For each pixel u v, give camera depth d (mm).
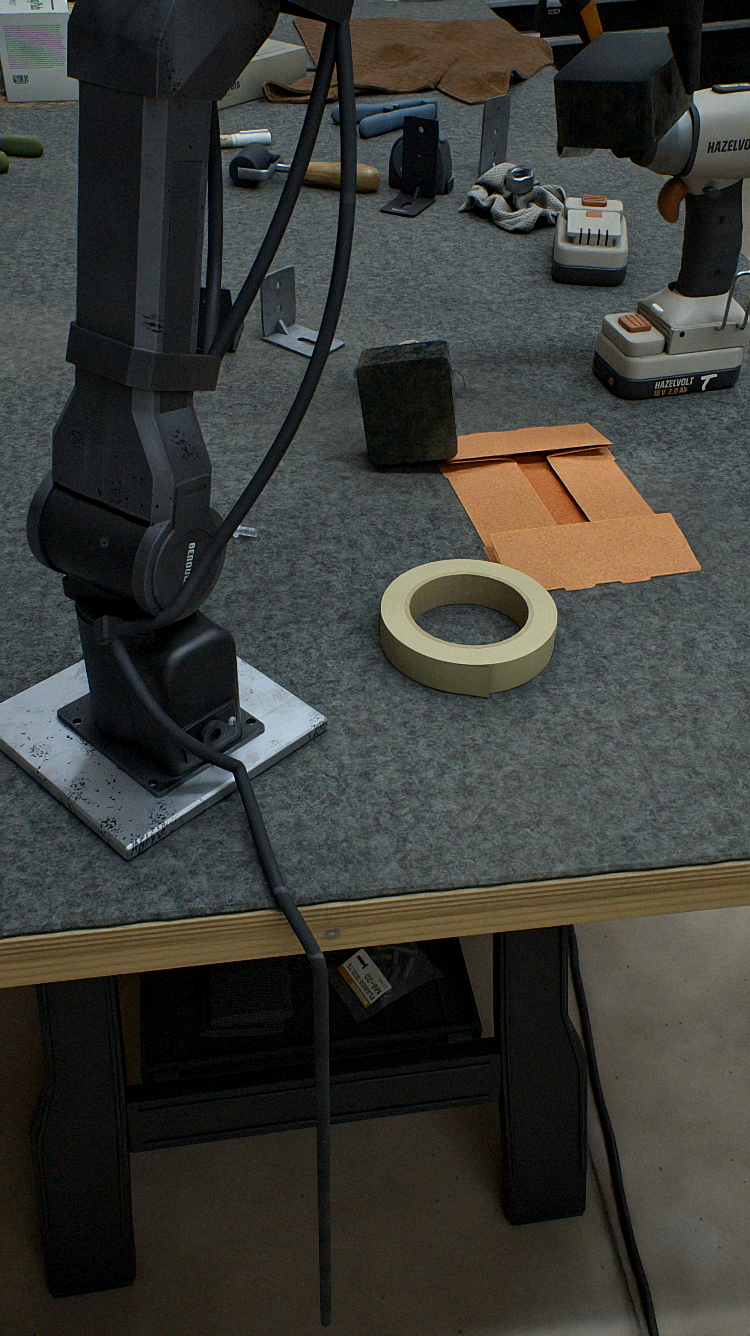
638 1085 1416
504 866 624
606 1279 1245
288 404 1020
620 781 675
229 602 798
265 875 616
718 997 1513
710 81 4117
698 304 1014
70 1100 1115
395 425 912
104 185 519
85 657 645
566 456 950
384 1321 1209
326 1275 793
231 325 576
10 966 600
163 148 504
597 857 630
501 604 791
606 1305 1225
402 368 889
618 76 786
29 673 737
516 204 1370
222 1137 1168
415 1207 1298
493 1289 1234
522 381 1063
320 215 1381
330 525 874
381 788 666
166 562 582
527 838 640
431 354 890
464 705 722
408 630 739
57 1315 1208
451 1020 1201
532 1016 1164
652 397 1044
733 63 4113
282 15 2153
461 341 1125
